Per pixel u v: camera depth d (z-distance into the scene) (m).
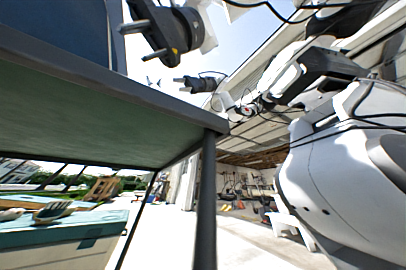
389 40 0.905
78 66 0.094
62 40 1.064
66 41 1.073
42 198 1.862
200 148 0.243
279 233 1.138
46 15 0.944
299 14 1.299
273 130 2.494
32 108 0.168
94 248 0.414
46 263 0.353
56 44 1.080
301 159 0.154
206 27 0.267
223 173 6.538
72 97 0.144
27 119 0.198
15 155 0.421
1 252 0.329
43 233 0.380
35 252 0.354
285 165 0.174
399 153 0.077
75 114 0.179
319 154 0.134
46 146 0.340
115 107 0.160
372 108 0.171
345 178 0.094
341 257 0.123
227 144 3.417
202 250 0.081
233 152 4.110
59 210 0.451
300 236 1.140
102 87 0.099
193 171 2.830
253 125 2.346
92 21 0.962
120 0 0.776
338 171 0.100
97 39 1.081
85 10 0.910
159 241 0.931
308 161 0.139
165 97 0.132
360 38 0.905
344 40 0.974
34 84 0.127
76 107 0.163
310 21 0.348
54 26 0.995
